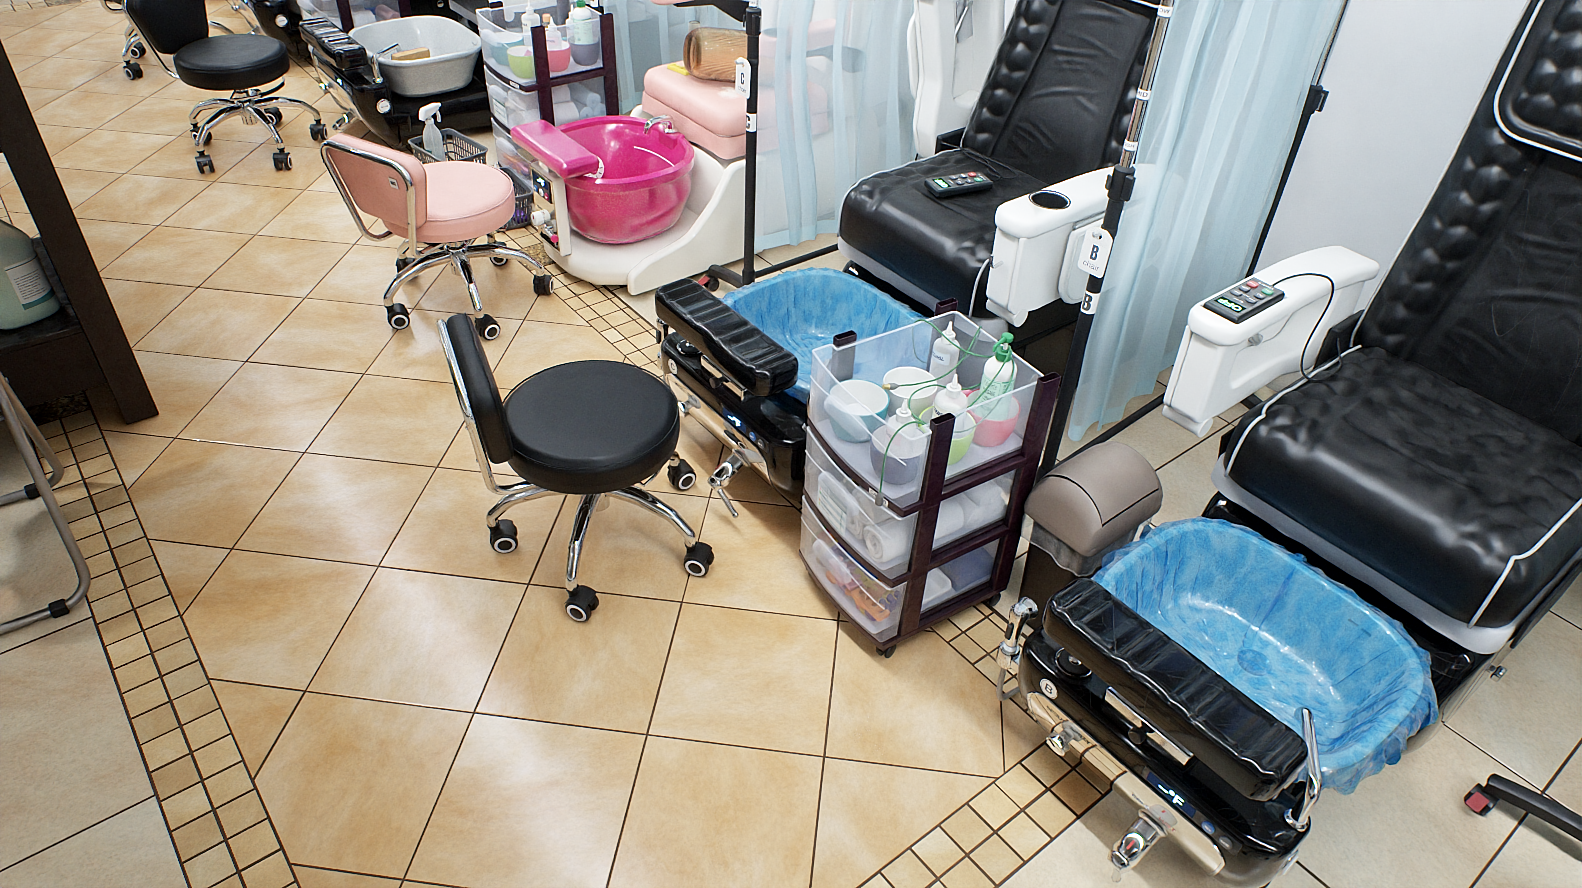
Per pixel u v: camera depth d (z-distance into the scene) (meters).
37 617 2.181
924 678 2.187
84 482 2.539
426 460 2.658
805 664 2.202
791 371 2.205
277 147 3.879
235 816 1.873
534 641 2.217
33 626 2.186
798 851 1.871
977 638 2.279
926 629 2.293
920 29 2.761
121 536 2.402
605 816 1.907
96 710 2.032
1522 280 1.955
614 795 1.942
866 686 2.164
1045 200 2.283
